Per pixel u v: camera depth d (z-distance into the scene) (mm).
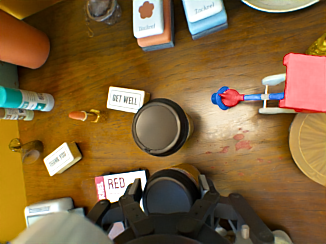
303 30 257
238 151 284
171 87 317
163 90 322
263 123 273
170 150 206
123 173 326
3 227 614
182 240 95
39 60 391
